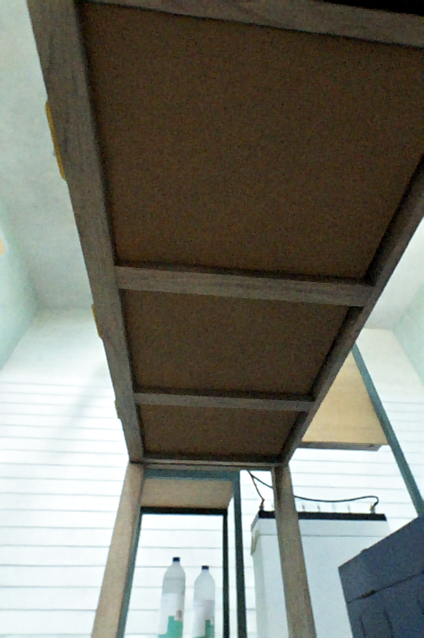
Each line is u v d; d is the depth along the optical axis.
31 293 3.582
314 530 1.177
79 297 3.752
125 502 0.892
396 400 3.330
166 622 0.981
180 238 0.493
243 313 0.598
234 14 0.311
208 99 0.373
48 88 0.349
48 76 0.342
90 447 2.652
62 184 2.879
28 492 2.364
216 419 0.851
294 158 0.417
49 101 0.357
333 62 0.351
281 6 0.307
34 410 2.841
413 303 3.788
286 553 0.843
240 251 0.509
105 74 0.356
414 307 3.766
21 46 2.241
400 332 3.995
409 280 3.635
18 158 2.730
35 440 2.648
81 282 3.607
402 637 0.597
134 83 0.362
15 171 2.801
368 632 0.705
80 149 0.390
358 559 0.766
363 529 1.196
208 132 0.396
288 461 0.984
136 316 0.600
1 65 2.311
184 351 0.668
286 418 0.851
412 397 3.380
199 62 0.350
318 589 1.052
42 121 2.548
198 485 1.268
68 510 2.312
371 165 0.424
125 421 0.817
